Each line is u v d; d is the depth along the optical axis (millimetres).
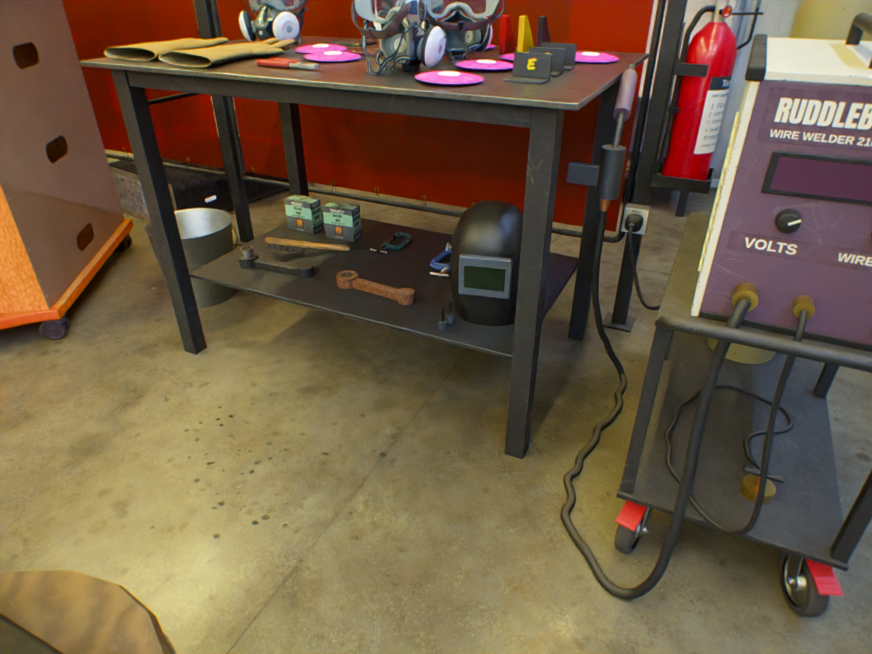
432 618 1138
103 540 1293
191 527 1323
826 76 759
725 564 1241
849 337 895
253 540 1293
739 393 1459
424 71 1310
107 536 1302
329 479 1447
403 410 1672
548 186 1138
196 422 1628
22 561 1247
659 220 2931
